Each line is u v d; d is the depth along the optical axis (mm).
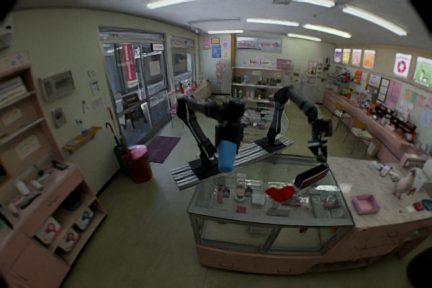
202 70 5904
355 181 832
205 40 5217
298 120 4030
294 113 4495
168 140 3228
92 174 1824
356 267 914
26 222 643
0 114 592
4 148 663
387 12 744
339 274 971
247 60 3215
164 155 2775
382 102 2456
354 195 738
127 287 1007
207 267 1237
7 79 587
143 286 1041
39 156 1050
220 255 974
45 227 860
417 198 565
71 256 1059
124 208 1795
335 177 888
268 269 1011
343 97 3851
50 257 782
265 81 3315
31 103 895
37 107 914
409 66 1348
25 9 468
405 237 555
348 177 873
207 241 976
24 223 623
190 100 794
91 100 1683
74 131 1495
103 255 1236
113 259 1221
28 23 580
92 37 1415
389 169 781
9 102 596
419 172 626
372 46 2314
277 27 3462
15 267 422
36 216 744
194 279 1138
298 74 5110
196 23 3133
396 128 2021
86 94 1585
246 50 5155
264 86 3251
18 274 421
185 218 1712
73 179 1161
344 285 863
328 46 4235
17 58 542
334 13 1500
